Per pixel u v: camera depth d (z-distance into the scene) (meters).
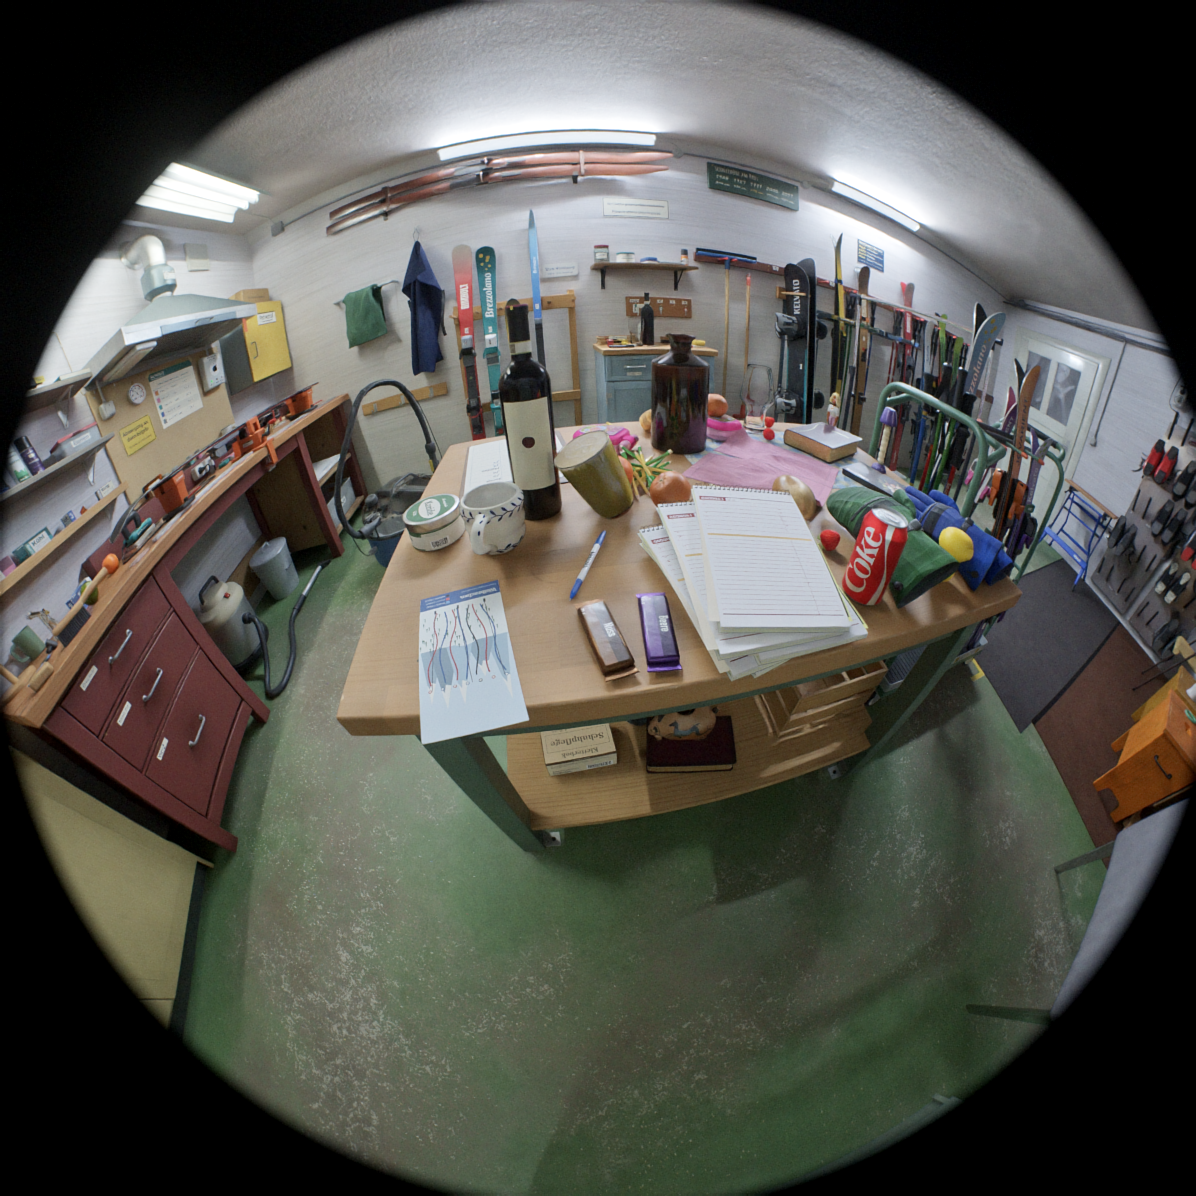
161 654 0.601
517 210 1.342
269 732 1.081
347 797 0.944
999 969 0.291
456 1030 0.449
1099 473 1.170
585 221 1.456
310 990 0.418
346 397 1.852
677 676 0.374
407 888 0.757
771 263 1.677
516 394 0.460
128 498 0.636
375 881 0.754
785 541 0.426
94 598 0.374
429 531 0.529
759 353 2.137
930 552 0.387
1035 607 1.378
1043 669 1.050
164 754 0.522
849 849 0.785
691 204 1.397
